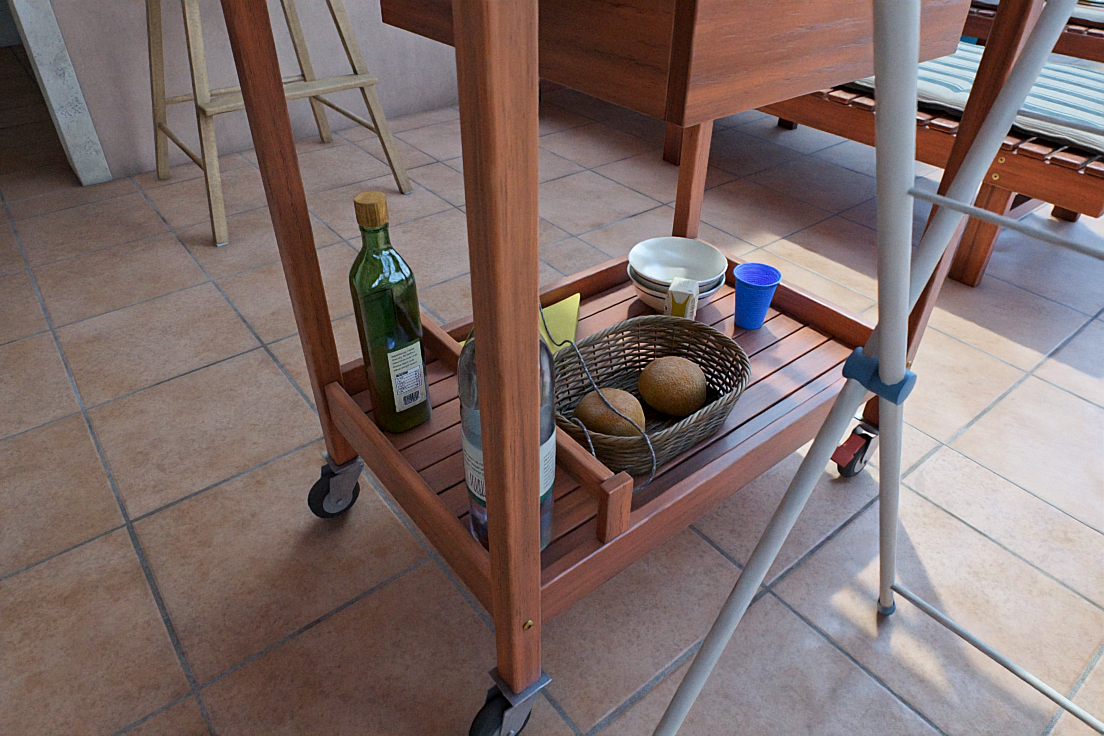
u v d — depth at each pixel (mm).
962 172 444
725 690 831
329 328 868
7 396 1254
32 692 816
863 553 993
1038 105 1451
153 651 862
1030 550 998
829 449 493
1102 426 1214
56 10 1795
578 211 1898
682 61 464
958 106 1494
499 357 472
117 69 1940
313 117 2344
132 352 1365
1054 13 414
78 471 1107
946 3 622
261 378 1303
